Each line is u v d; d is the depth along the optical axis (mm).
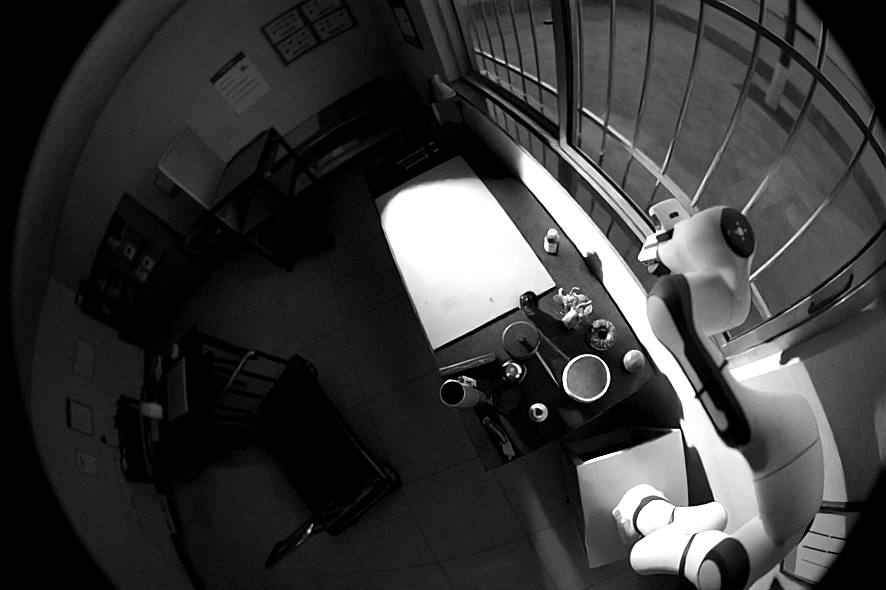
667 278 317
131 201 1569
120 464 1347
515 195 1215
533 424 870
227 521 1611
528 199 1192
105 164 982
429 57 1314
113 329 2230
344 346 2001
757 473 152
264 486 1706
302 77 1984
